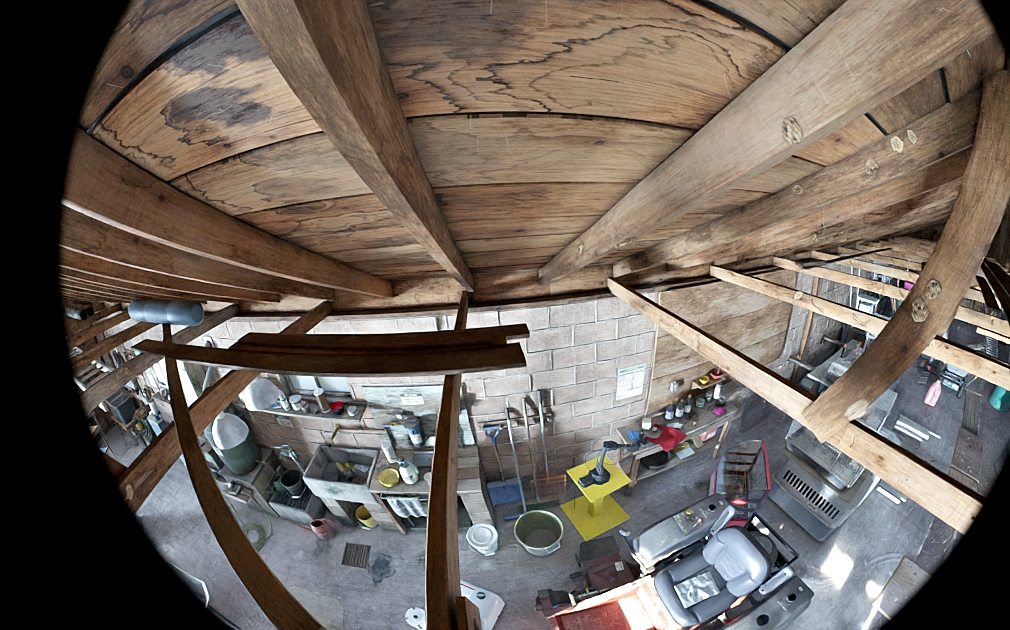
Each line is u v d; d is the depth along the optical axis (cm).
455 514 51.2
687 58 31.4
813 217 113.9
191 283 80.7
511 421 236.6
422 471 193.5
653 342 261.9
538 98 39.6
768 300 294.7
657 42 28.9
